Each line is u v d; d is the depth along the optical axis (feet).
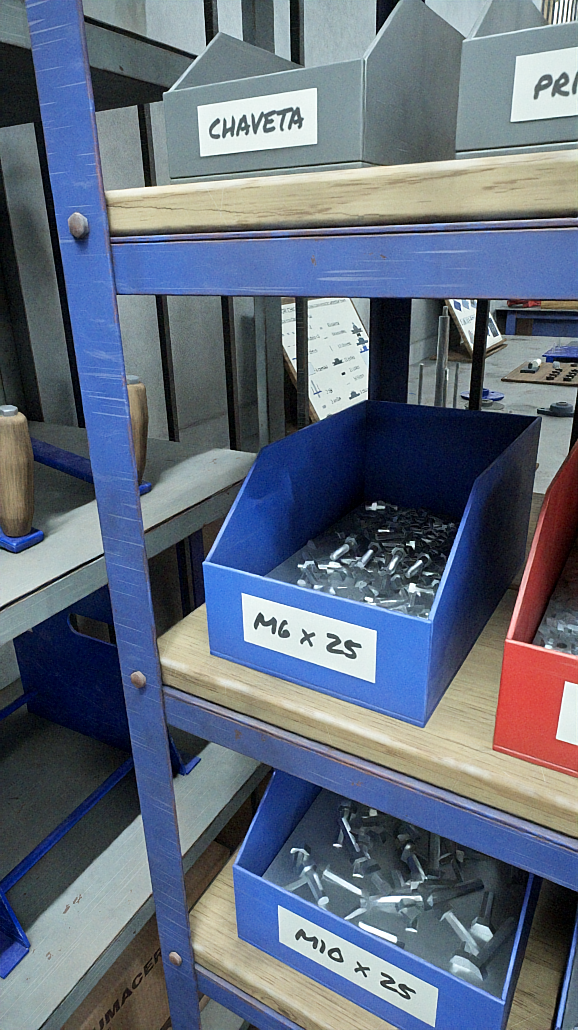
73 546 1.842
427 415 1.820
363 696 1.258
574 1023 1.474
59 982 2.026
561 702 1.056
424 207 0.847
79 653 2.859
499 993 1.540
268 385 2.373
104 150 3.443
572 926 1.808
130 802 2.680
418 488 1.909
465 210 0.824
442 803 1.158
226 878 1.974
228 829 4.799
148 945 2.735
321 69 0.905
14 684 3.435
